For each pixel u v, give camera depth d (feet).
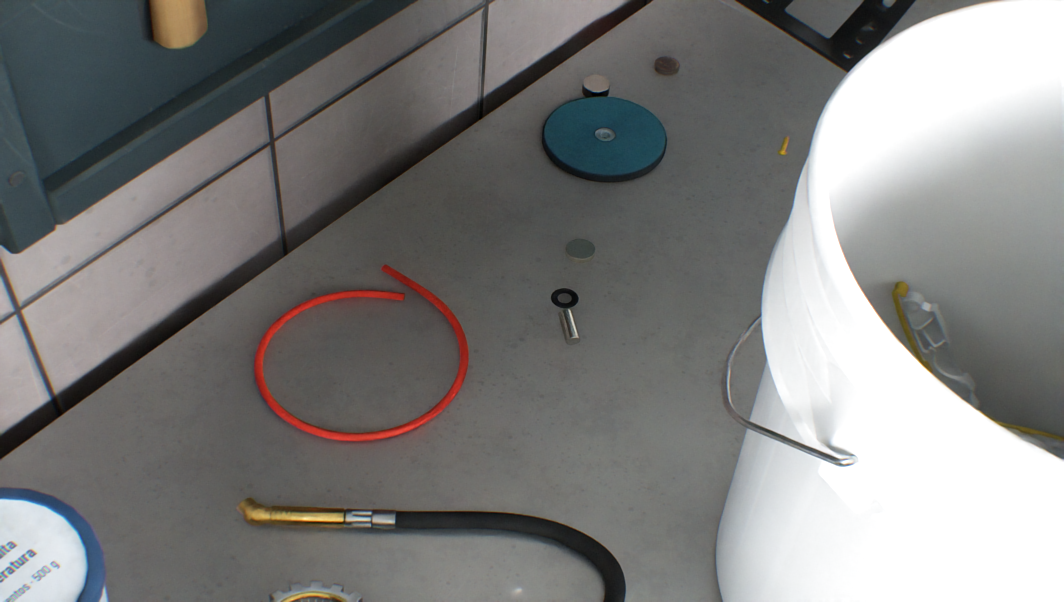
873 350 1.833
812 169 1.944
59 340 2.969
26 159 2.402
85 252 2.855
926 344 2.786
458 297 3.270
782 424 2.230
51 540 2.525
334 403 3.076
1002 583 1.891
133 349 3.205
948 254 2.702
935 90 2.283
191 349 3.144
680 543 2.904
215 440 3.002
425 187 3.474
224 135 2.971
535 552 2.876
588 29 3.919
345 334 3.190
